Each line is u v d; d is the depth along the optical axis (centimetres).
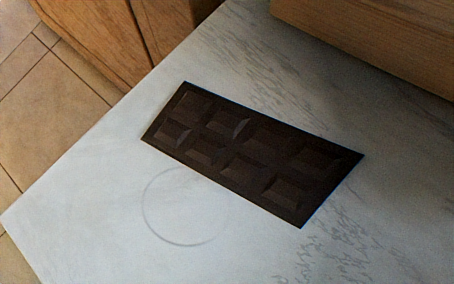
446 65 26.2
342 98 31.8
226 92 35.4
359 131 30.8
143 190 36.2
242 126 33.7
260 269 31.0
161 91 38.0
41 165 145.1
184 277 33.0
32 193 41.2
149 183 36.1
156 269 34.0
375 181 29.7
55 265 38.0
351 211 29.8
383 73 31.2
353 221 29.6
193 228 33.6
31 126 151.6
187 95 36.0
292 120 32.7
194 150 34.5
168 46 64.2
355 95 31.5
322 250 29.8
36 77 156.6
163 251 34.2
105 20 83.3
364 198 29.7
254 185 32.2
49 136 146.9
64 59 153.0
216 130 34.5
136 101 38.8
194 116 35.4
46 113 150.1
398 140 29.8
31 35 163.3
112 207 37.0
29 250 39.6
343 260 29.2
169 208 34.8
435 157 28.9
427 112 29.7
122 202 36.8
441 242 27.7
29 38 163.4
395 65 28.9
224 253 32.2
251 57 35.3
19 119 154.9
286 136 32.0
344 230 29.6
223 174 33.4
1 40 169.7
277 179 31.4
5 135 155.9
